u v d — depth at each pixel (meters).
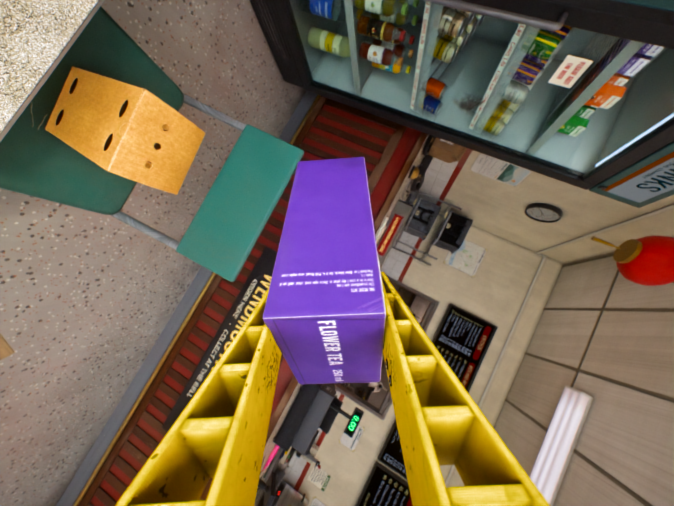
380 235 1.648
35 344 1.094
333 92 1.513
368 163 1.709
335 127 1.798
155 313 1.594
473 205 3.184
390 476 3.179
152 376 1.576
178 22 1.032
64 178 0.549
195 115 1.258
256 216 0.643
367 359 0.108
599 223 2.416
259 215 0.643
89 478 1.512
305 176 0.144
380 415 3.381
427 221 3.350
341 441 3.385
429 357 0.077
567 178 1.244
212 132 1.382
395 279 3.696
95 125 0.460
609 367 2.137
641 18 0.675
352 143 1.755
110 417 1.651
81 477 1.603
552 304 3.233
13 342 1.024
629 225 2.263
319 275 0.095
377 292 0.088
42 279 1.013
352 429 1.580
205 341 1.619
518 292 3.436
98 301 1.246
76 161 0.554
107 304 1.293
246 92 1.462
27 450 1.275
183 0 1.015
